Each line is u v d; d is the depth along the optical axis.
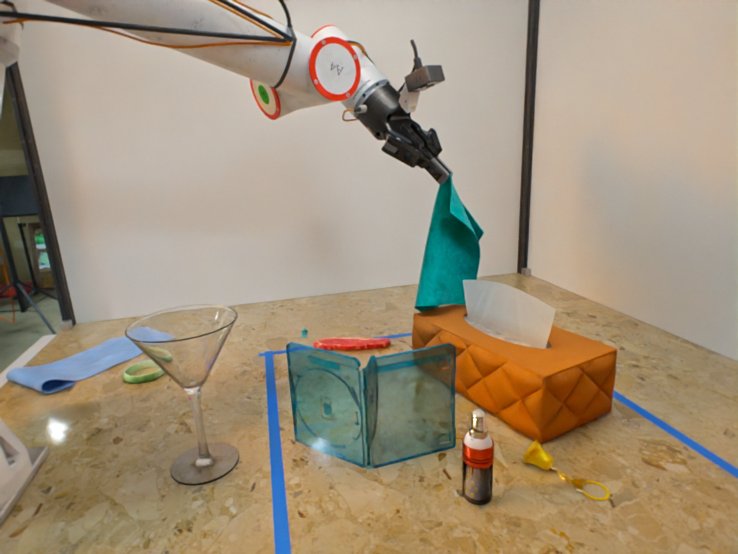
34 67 0.929
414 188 1.171
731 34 0.692
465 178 1.196
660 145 0.830
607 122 0.945
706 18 0.726
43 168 0.975
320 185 1.116
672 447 0.542
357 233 1.166
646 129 0.855
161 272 1.081
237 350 0.874
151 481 0.529
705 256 0.769
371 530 0.446
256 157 1.067
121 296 1.073
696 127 0.761
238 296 1.136
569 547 0.416
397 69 1.091
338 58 0.617
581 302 1.037
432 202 1.191
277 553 0.425
